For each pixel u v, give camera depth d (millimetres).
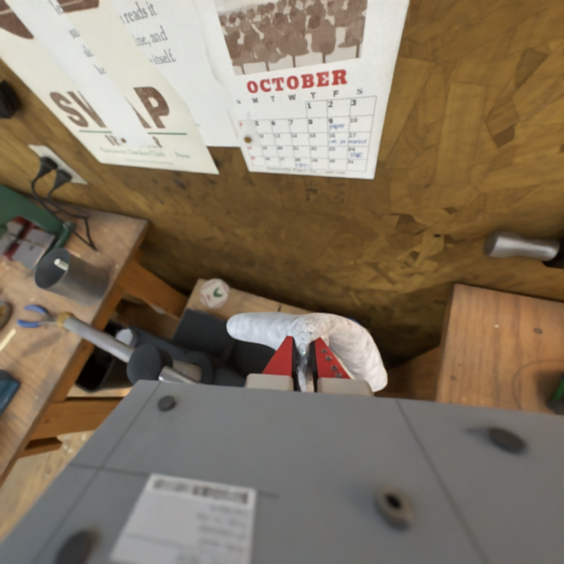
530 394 343
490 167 245
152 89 312
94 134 447
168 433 79
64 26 286
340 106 244
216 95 285
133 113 362
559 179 236
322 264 554
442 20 176
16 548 57
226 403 89
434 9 173
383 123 245
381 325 757
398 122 239
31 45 329
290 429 76
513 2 162
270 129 297
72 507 63
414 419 75
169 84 296
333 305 764
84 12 264
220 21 221
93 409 778
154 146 411
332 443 70
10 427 577
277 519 55
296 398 87
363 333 199
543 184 244
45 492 67
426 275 440
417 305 553
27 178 820
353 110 243
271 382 106
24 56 351
